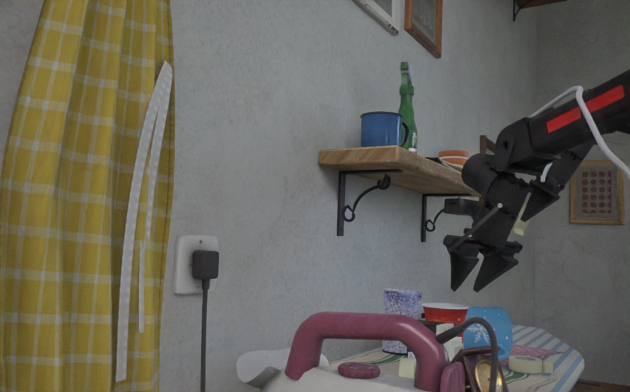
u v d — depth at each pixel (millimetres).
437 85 1731
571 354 1185
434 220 1591
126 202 663
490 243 894
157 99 681
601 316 2913
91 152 616
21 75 593
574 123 755
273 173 984
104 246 622
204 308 793
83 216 610
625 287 2869
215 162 854
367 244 1302
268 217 970
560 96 783
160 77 695
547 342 1331
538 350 1211
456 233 1884
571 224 3027
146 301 670
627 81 687
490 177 892
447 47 1817
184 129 798
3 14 577
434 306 952
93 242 610
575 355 1175
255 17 942
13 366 550
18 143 554
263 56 961
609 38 3014
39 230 557
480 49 2162
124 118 666
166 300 767
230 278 882
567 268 3017
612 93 706
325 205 1138
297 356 688
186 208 800
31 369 559
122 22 642
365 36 1301
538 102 3173
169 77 711
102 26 634
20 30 592
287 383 694
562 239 3043
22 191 557
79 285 607
